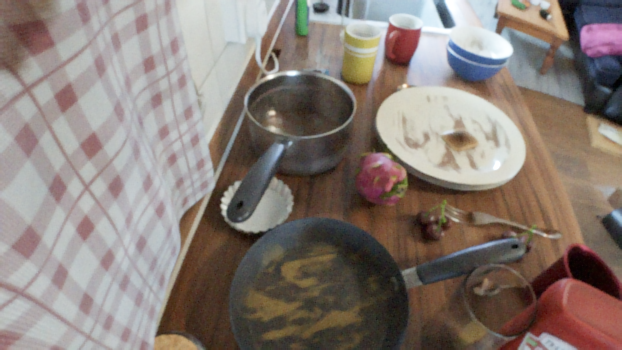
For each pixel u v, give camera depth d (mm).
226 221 465
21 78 116
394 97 658
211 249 454
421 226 498
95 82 156
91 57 149
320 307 405
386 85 751
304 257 448
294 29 911
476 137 612
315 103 645
